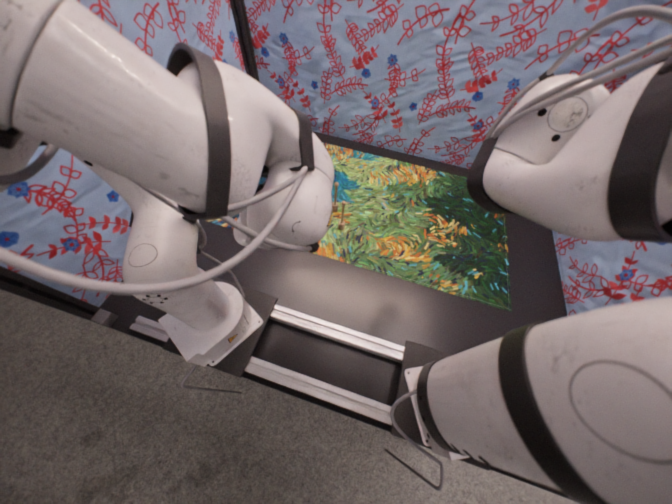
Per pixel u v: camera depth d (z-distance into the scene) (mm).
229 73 185
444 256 694
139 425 1070
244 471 1010
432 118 794
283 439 1071
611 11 517
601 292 555
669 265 447
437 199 807
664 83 144
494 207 272
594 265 591
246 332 519
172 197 185
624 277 517
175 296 317
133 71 137
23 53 110
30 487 954
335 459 1045
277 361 534
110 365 1182
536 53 602
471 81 685
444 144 851
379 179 841
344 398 483
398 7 609
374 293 627
